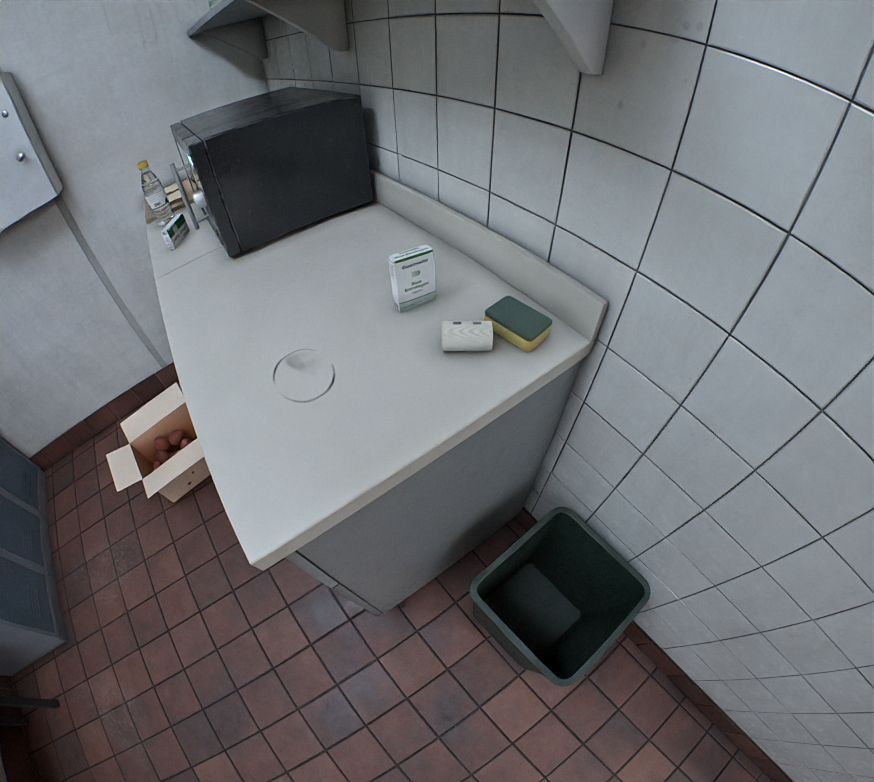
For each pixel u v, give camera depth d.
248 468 0.478
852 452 0.331
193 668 1.000
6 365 1.029
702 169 0.338
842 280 0.271
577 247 0.556
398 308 0.652
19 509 1.074
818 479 0.387
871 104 0.160
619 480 0.771
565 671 0.750
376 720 0.960
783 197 0.282
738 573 0.586
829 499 0.380
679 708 0.937
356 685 1.024
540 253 0.626
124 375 1.510
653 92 0.324
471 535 1.049
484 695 1.013
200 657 1.027
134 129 0.919
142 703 0.890
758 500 0.490
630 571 0.815
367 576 0.728
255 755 0.853
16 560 0.918
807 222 0.275
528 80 0.434
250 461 0.484
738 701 0.733
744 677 0.678
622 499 0.794
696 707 0.930
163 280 0.759
